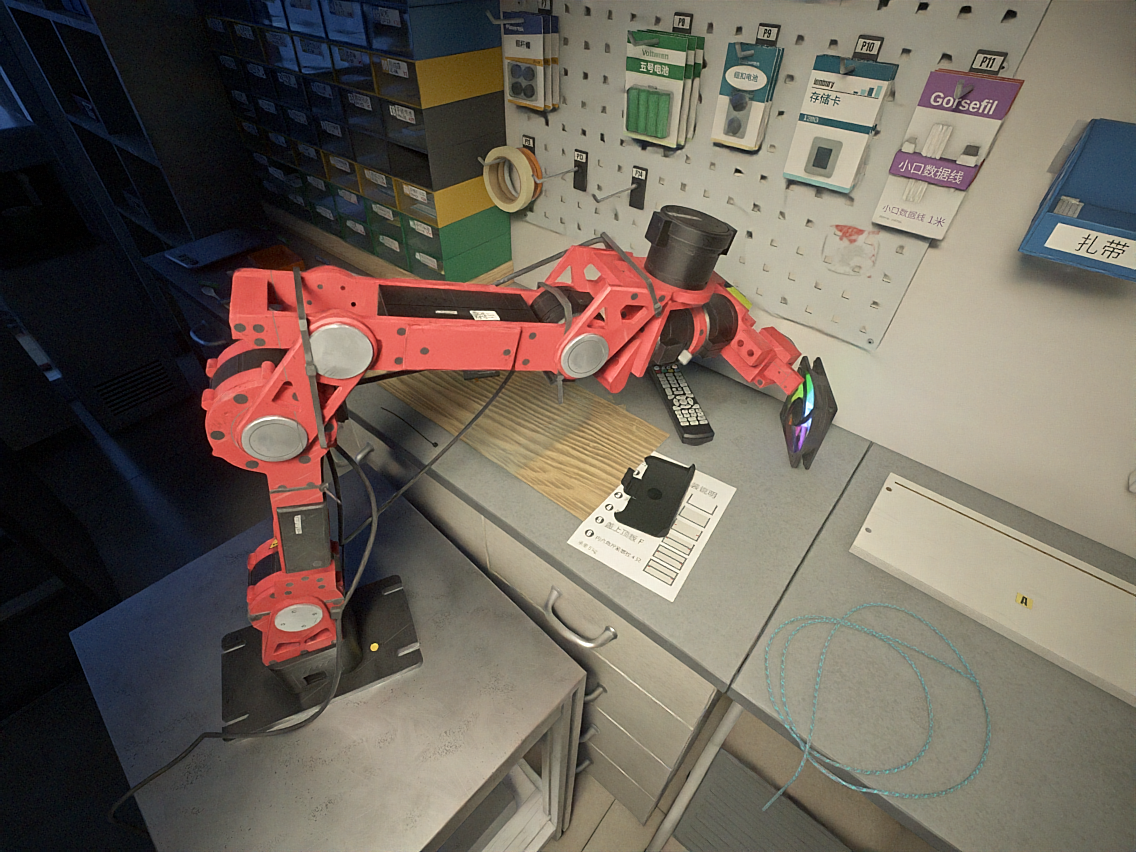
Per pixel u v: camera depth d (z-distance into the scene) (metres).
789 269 0.768
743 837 0.983
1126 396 0.622
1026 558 0.678
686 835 0.982
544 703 0.611
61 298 1.705
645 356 0.477
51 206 1.672
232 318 0.329
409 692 0.617
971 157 0.537
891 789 0.507
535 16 0.755
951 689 0.575
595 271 1.029
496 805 0.996
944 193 0.575
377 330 0.369
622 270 0.472
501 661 0.644
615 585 0.655
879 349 0.770
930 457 0.805
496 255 1.108
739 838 0.981
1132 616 0.624
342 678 0.616
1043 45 0.523
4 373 1.703
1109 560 0.696
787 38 0.629
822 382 0.755
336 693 0.605
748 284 0.819
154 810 0.532
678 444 0.832
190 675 0.625
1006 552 0.684
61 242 1.646
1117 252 0.440
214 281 1.157
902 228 0.619
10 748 1.266
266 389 0.361
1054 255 0.466
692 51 0.664
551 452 0.810
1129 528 0.689
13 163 1.494
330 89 0.956
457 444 0.821
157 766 0.559
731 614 0.631
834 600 0.647
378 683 0.620
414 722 0.594
